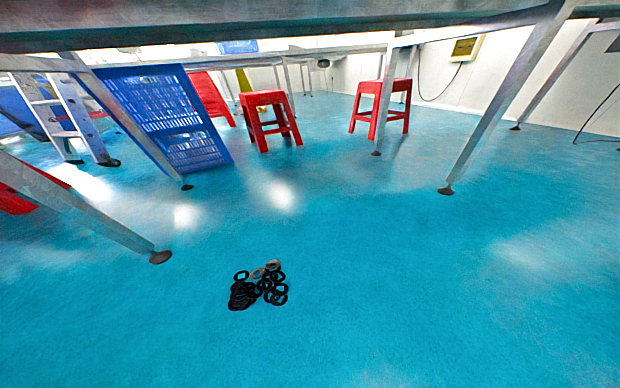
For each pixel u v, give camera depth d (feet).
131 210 3.139
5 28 1.068
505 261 1.872
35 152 6.680
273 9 1.291
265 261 2.089
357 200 2.893
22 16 1.055
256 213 2.816
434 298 1.636
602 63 3.993
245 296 1.710
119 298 1.857
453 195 2.815
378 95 4.345
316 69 12.676
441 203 2.683
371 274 1.866
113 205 3.314
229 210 2.930
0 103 5.626
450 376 1.231
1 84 12.264
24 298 1.937
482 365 1.263
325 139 5.435
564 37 4.311
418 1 1.466
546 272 1.750
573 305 1.512
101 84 2.290
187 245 2.380
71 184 4.185
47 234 2.779
